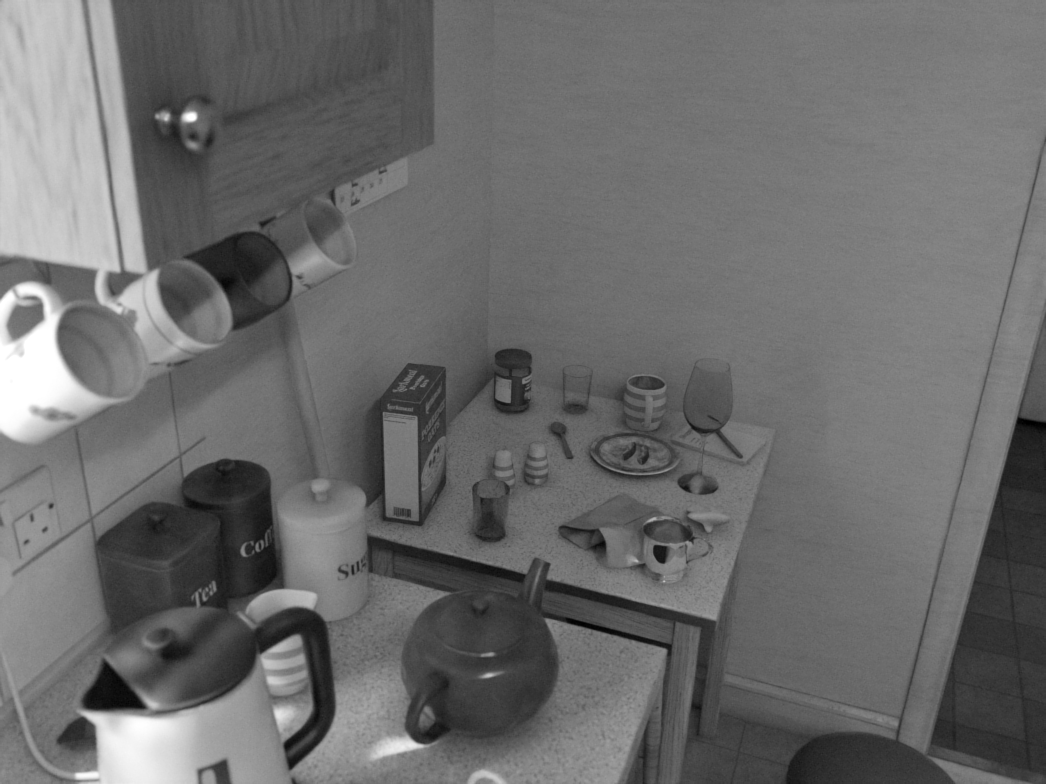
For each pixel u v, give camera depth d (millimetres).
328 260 1005
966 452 1911
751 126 1819
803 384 1972
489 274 2120
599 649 1138
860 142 1765
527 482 1775
